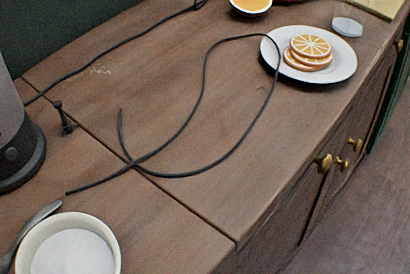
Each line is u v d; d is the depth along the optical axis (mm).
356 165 1297
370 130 1155
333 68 500
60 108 421
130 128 451
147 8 662
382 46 550
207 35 581
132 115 466
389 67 906
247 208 366
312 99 467
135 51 564
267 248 667
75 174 407
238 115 454
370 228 1225
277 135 428
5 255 331
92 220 303
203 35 582
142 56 553
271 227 557
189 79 507
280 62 486
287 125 438
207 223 359
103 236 303
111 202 380
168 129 445
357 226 1238
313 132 428
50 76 540
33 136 409
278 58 507
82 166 415
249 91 483
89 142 439
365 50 541
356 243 1192
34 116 480
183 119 455
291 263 1172
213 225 357
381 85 962
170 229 355
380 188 1337
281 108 458
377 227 1223
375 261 1132
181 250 339
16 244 334
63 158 425
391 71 991
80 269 283
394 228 1209
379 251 1156
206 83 499
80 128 457
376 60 524
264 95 476
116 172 400
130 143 434
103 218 367
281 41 539
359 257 1153
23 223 365
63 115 432
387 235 1194
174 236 350
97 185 395
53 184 399
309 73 495
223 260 336
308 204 801
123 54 561
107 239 297
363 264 1133
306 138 423
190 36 582
